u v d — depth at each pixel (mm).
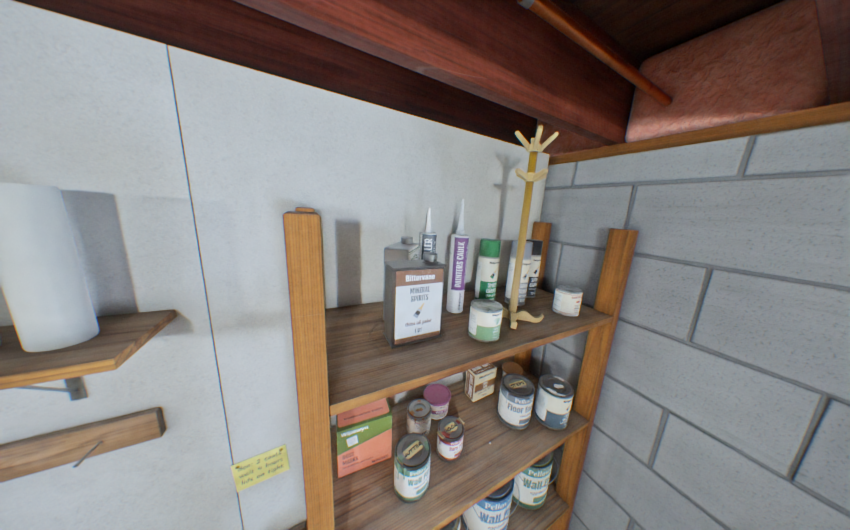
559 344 958
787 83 501
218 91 463
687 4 535
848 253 434
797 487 494
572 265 894
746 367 545
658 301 677
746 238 535
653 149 692
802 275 476
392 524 514
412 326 497
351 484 582
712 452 598
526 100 545
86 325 372
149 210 451
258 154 512
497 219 889
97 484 497
